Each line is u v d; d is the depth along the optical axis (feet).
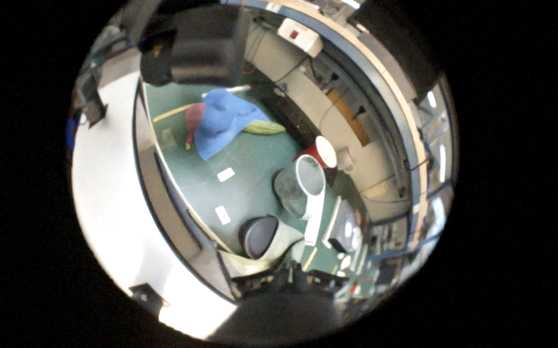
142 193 0.445
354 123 1.739
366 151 1.351
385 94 0.388
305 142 1.284
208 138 0.776
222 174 0.753
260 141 1.059
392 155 0.821
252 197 0.775
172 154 0.635
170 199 1.649
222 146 0.851
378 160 1.227
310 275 0.231
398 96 0.312
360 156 1.455
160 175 1.714
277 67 1.715
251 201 0.757
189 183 0.617
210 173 0.718
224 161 0.808
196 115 0.627
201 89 1.026
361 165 1.488
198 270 1.489
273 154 1.057
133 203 0.366
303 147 1.282
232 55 0.188
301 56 1.368
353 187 1.594
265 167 0.949
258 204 0.768
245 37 0.229
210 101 0.992
